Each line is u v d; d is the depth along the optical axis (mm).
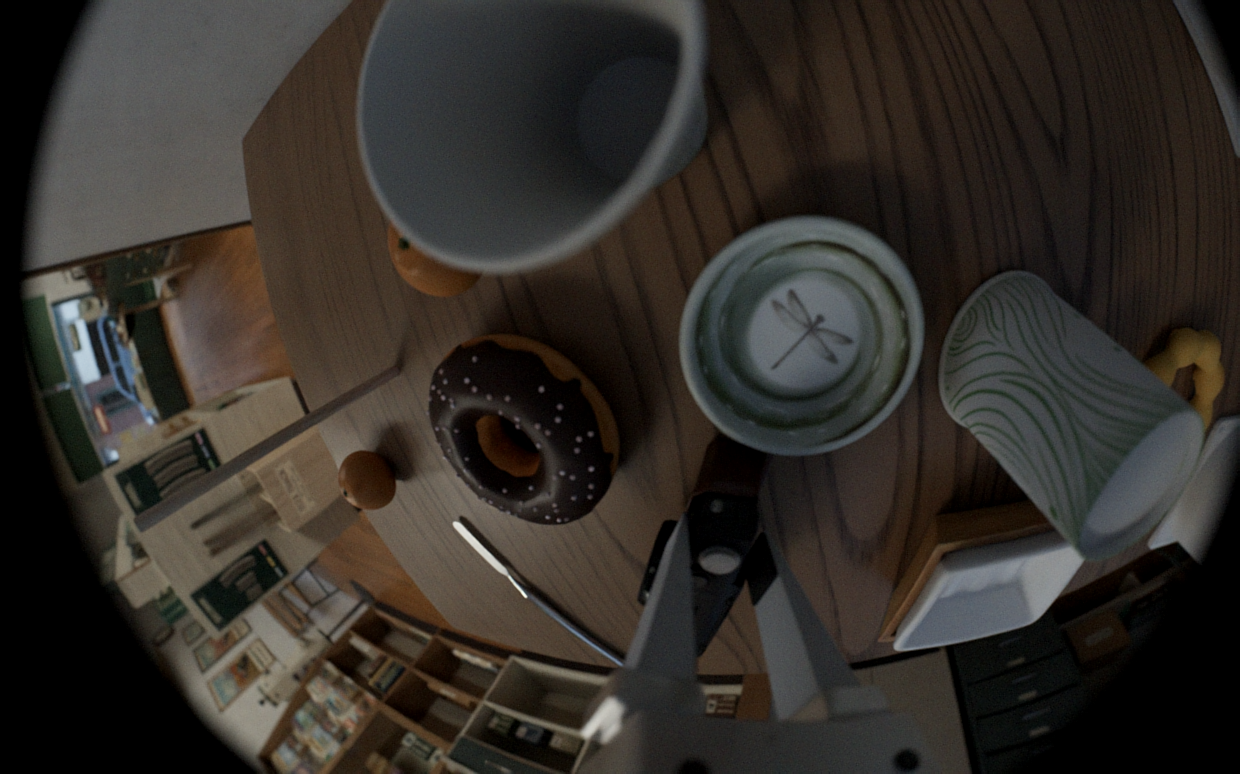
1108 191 111
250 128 259
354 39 203
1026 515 134
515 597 282
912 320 139
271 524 1088
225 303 1837
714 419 167
